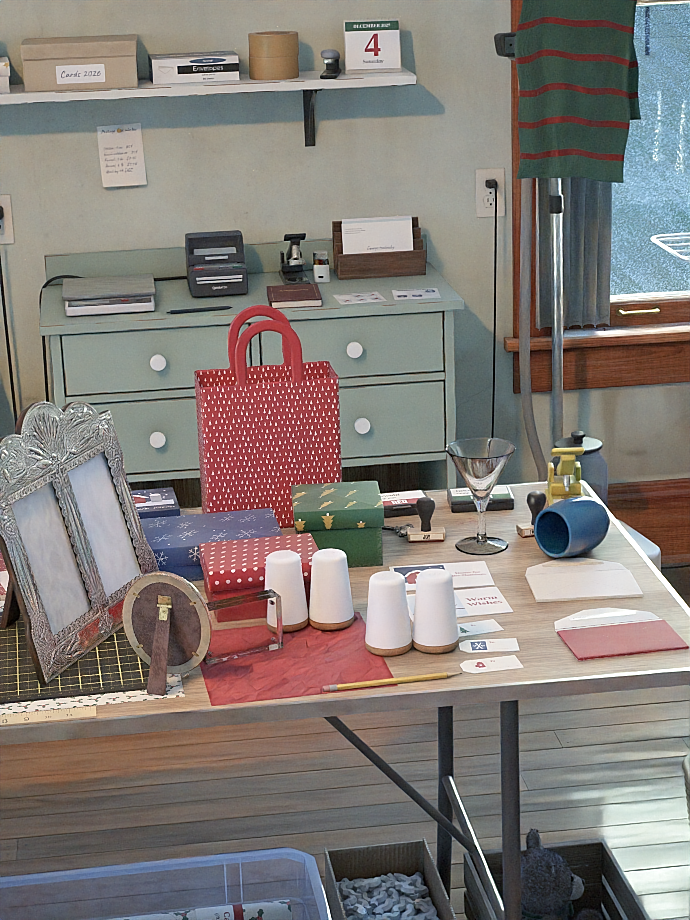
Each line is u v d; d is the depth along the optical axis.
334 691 2.345
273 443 2.880
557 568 2.719
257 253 4.415
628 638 2.464
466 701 2.344
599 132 4.174
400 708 2.334
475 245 4.530
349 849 3.189
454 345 4.595
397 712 4.018
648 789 3.655
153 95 4.137
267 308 2.922
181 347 4.060
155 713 2.301
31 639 2.374
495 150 4.470
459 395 4.633
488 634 2.501
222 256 4.232
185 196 4.402
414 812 3.597
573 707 4.015
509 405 4.658
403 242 4.354
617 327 4.663
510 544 2.823
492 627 2.521
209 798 3.676
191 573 2.714
